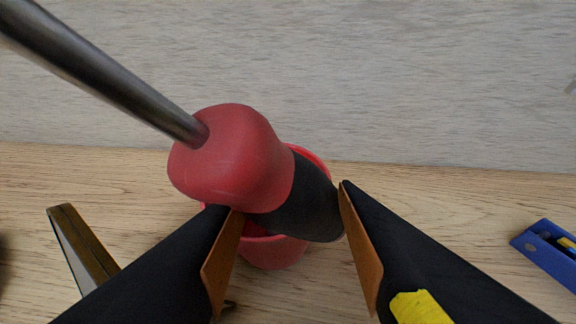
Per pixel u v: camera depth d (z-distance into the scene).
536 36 0.200
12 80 0.295
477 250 0.225
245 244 0.142
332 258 0.222
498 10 0.190
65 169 0.325
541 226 0.223
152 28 0.230
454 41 0.209
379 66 0.233
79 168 0.326
